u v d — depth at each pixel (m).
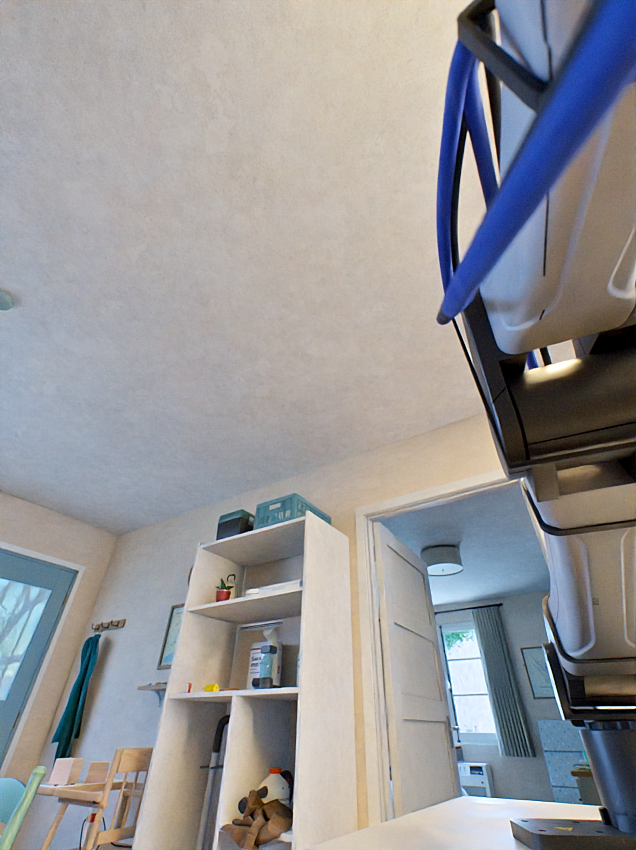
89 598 3.434
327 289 1.697
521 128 0.126
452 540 3.880
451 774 2.218
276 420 2.411
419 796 1.823
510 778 4.436
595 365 0.208
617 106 0.098
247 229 1.498
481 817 0.386
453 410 2.325
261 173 1.347
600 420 0.199
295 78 1.151
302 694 1.580
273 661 1.974
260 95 1.183
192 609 2.170
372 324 1.841
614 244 0.145
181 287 1.695
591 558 0.248
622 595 0.260
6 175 1.358
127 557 3.555
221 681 2.224
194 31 1.076
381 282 1.669
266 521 2.382
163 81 1.159
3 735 2.684
